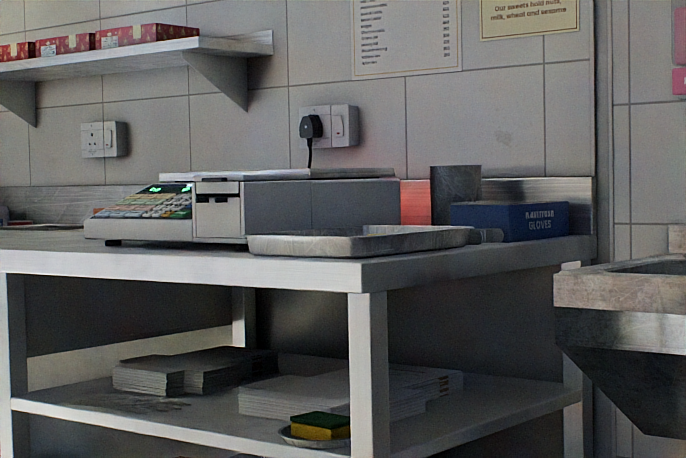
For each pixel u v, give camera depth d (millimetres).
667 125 1854
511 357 2068
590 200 1931
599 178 1940
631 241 1904
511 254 1723
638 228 1895
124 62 2471
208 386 1959
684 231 1830
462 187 1940
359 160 2256
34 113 2903
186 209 1831
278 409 1729
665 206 1863
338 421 1565
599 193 1942
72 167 2824
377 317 1472
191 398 1918
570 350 1552
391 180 1980
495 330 2086
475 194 1953
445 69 2116
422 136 2158
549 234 1880
